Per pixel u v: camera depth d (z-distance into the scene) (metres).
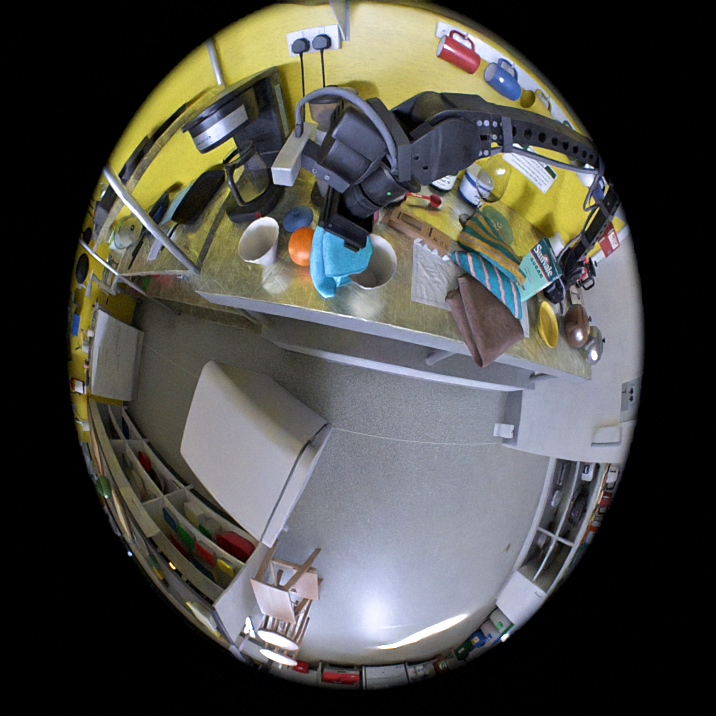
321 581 0.907
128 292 1.007
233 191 0.341
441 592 0.850
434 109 0.098
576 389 0.512
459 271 0.435
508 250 0.347
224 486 0.520
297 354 1.301
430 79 0.237
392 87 0.297
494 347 0.362
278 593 0.521
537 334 0.407
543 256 0.288
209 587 0.283
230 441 0.560
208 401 0.585
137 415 1.112
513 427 1.040
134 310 1.293
